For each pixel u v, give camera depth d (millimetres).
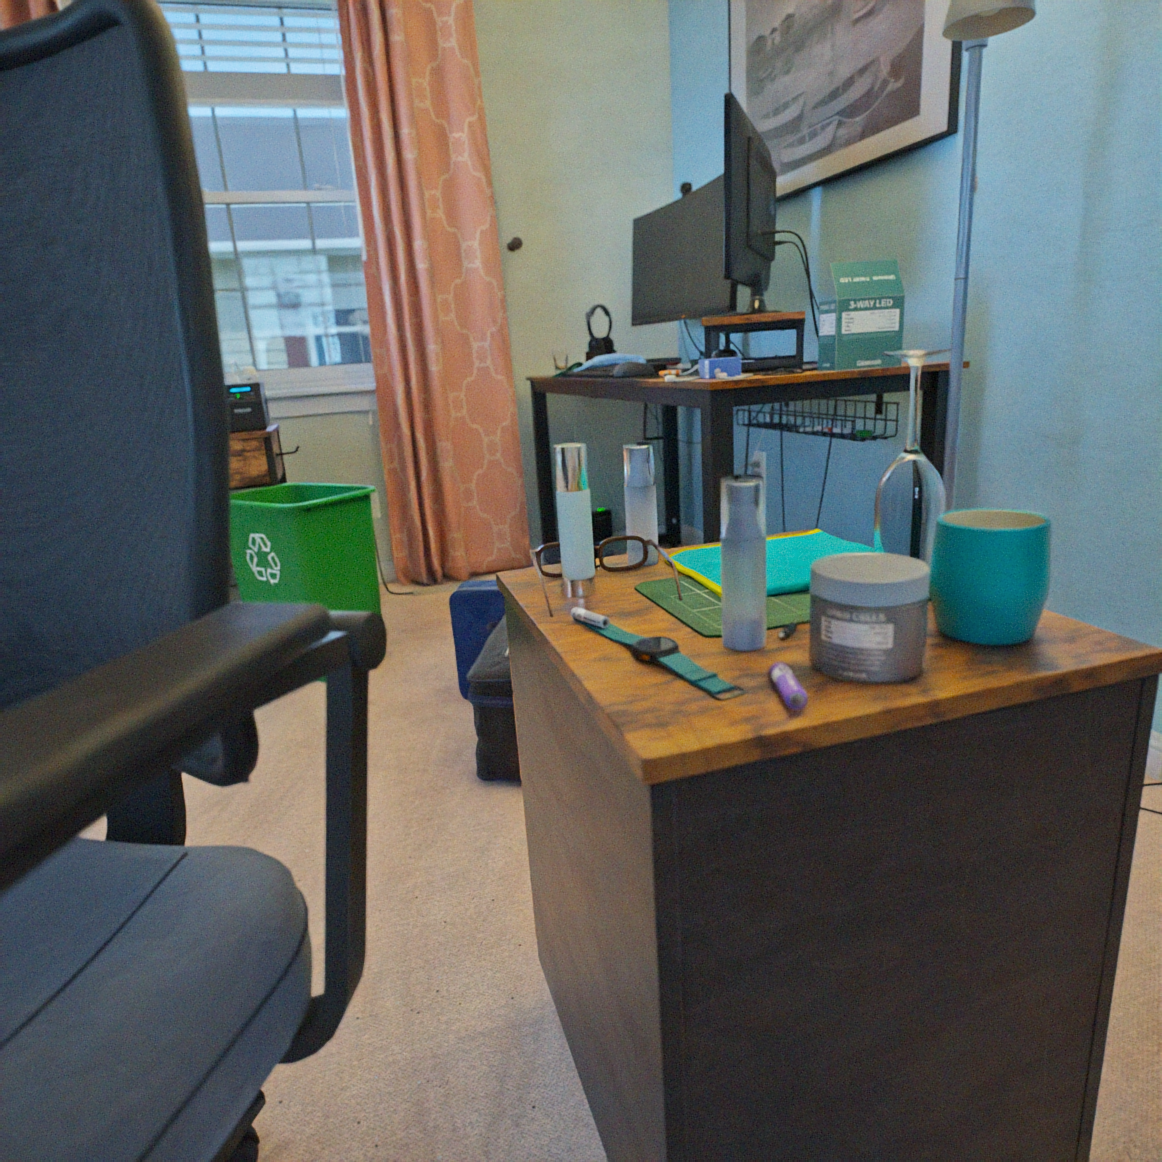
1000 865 581
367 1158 850
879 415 2071
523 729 895
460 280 2835
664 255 2650
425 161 2712
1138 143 1331
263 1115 908
